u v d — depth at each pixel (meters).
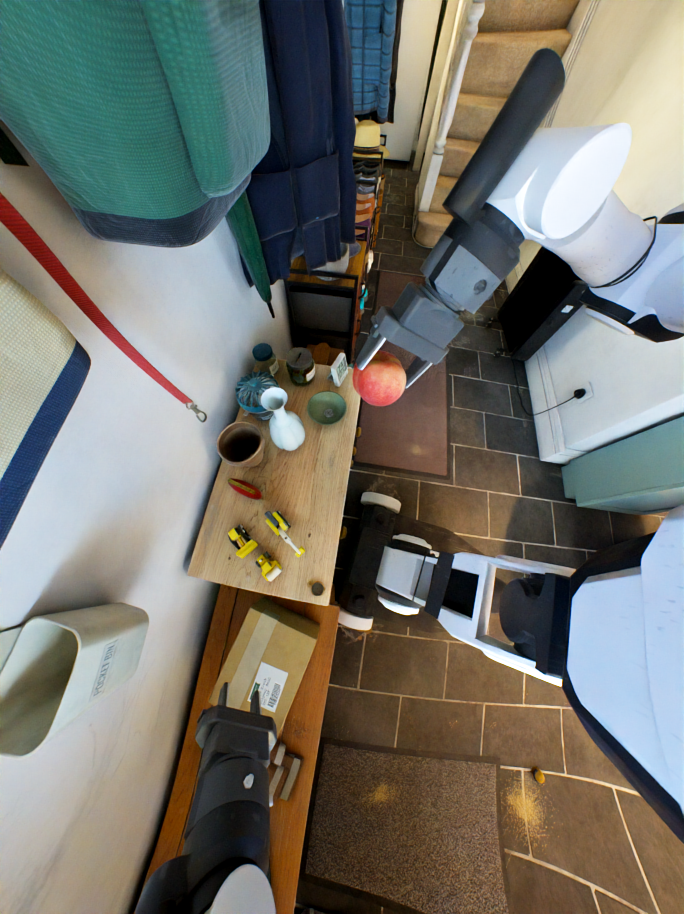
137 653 0.328
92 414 0.307
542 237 0.211
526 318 1.374
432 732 0.931
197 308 0.483
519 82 0.147
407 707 0.969
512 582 0.391
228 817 0.194
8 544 0.224
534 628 0.300
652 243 0.231
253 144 0.223
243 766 0.238
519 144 0.163
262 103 0.216
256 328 0.778
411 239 2.149
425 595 0.543
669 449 0.817
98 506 0.334
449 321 0.286
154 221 0.216
